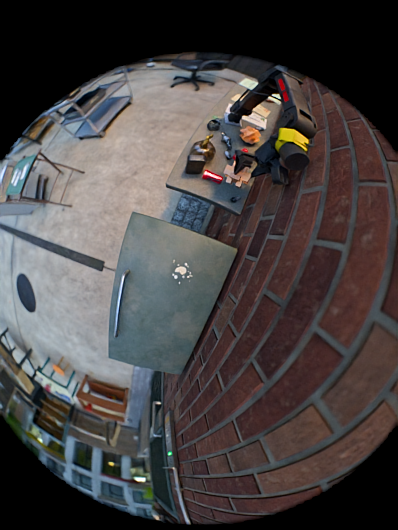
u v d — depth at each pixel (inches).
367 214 3.60
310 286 7.55
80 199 39.12
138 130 32.19
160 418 29.98
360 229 4.25
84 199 39.72
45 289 47.30
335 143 4.02
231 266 19.69
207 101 28.31
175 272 17.23
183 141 38.77
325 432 2.65
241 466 4.94
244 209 20.84
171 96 23.87
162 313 18.80
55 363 63.55
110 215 45.39
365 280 3.99
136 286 16.93
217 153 16.81
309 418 4.04
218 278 18.45
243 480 3.56
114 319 17.87
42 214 34.32
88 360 66.67
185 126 35.30
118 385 77.89
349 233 5.13
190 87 20.82
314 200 7.80
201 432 11.96
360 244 4.34
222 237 27.19
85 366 68.05
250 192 19.96
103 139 29.59
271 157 9.17
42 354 58.83
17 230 29.28
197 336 21.09
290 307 8.72
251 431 6.82
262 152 9.21
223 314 17.83
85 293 53.69
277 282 10.66
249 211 18.71
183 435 15.27
